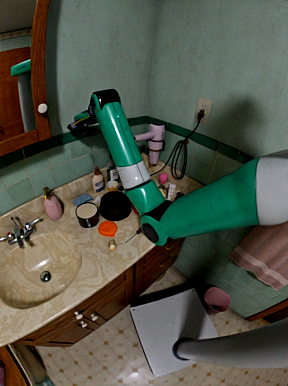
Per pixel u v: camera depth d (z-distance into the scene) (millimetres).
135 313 819
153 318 801
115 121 388
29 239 574
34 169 585
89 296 459
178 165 918
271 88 433
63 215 715
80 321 543
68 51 434
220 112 632
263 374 478
